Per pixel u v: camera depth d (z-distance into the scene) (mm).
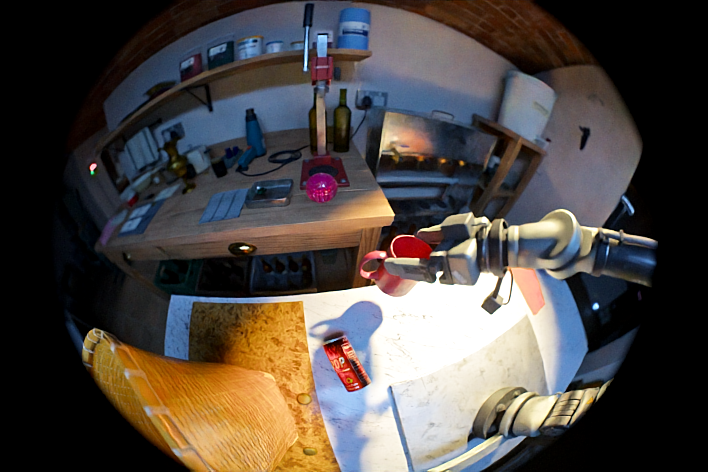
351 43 350
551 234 91
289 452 103
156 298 859
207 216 409
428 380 245
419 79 618
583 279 1019
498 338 290
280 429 105
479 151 679
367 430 171
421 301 397
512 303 371
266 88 560
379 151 634
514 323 314
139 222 358
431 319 362
